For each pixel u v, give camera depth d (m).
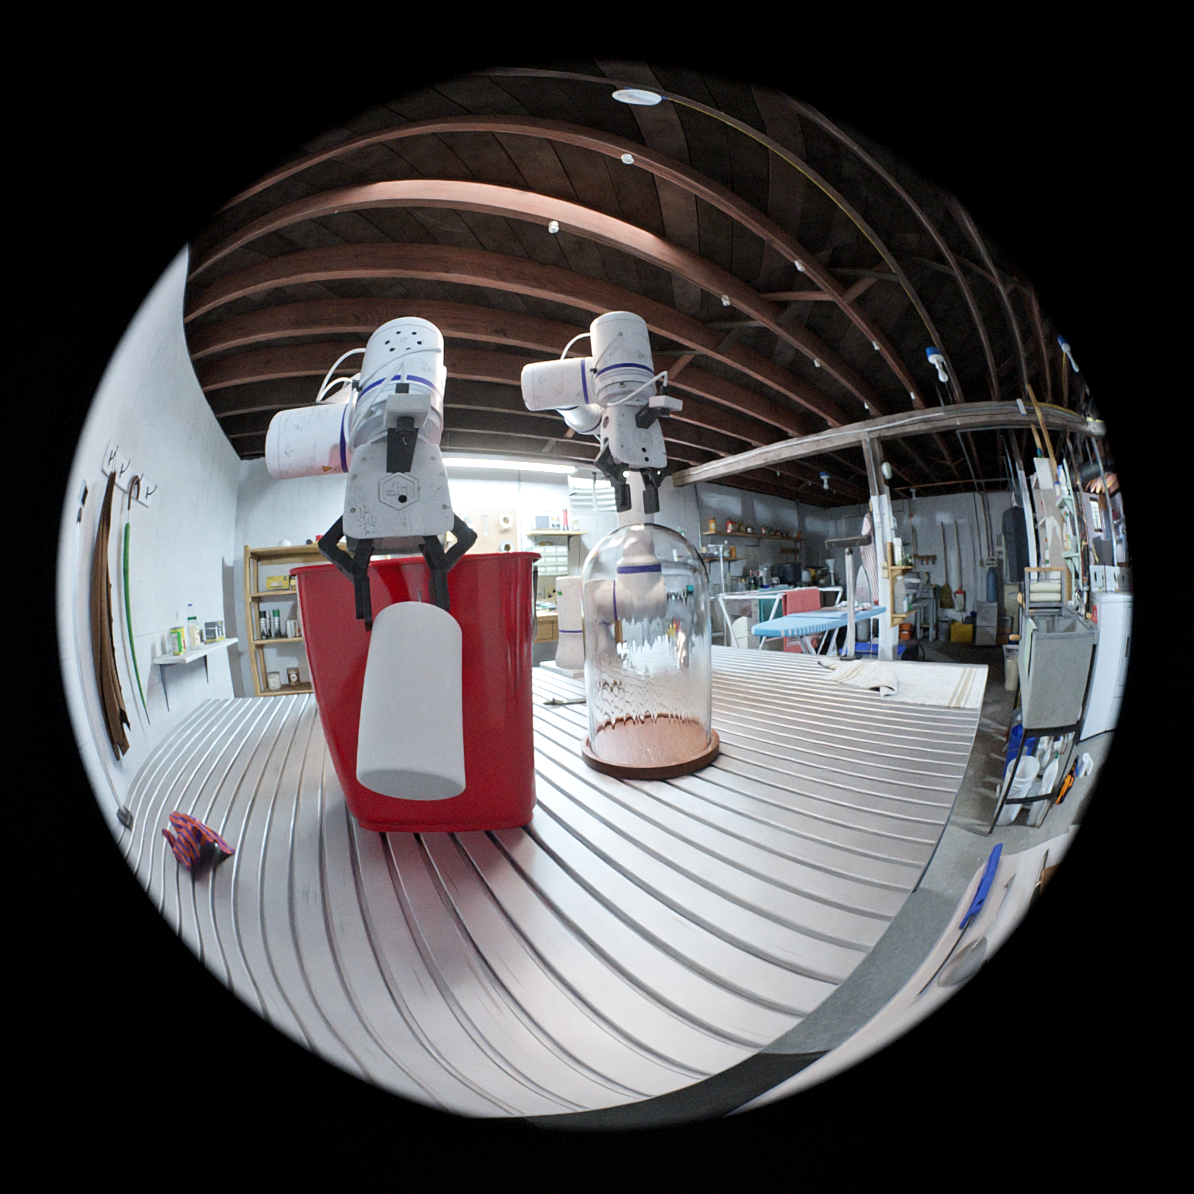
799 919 0.219
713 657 1.421
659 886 0.307
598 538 3.966
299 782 0.473
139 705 0.577
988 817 0.835
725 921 0.243
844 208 0.564
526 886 0.314
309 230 0.631
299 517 2.528
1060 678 0.531
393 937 0.212
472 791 0.407
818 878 0.266
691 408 2.883
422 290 1.364
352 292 1.205
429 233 0.986
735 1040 0.101
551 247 1.220
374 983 0.143
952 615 4.623
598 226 0.981
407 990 0.149
